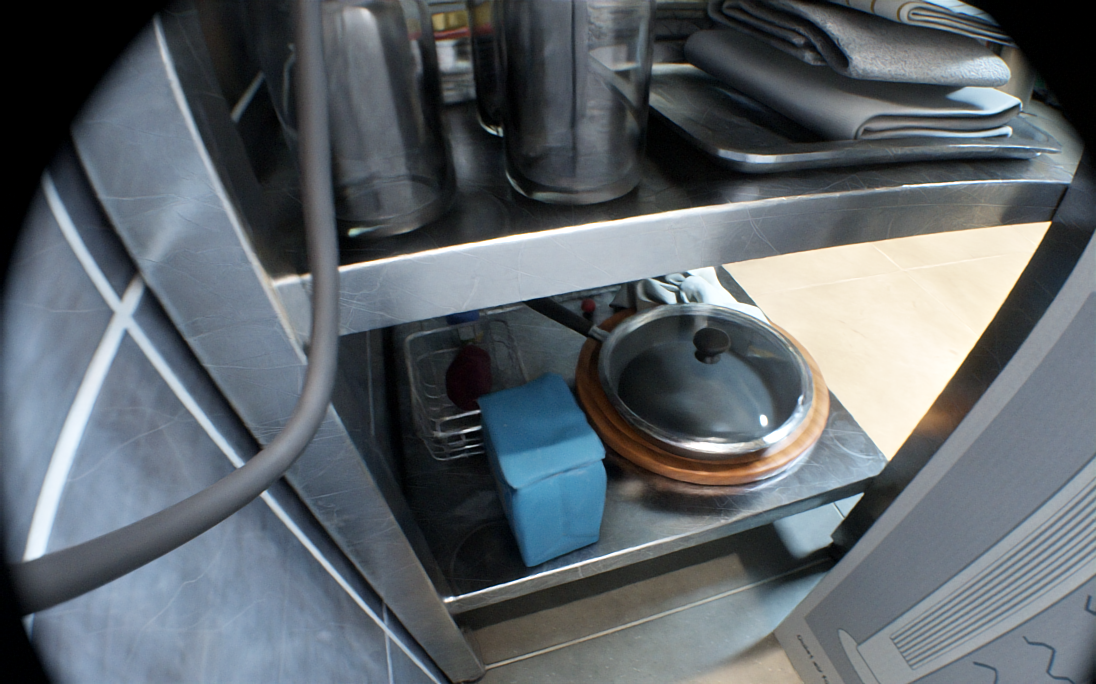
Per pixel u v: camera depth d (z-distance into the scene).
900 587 0.410
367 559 0.323
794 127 0.327
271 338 0.187
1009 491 0.295
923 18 0.240
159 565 0.140
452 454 0.622
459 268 0.234
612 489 0.587
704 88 0.382
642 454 0.593
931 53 0.270
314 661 0.235
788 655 0.625
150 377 0.157
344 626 0.291
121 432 0.136
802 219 0.269
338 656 0.268
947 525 0.349
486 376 0.608
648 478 0.597
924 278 1.185
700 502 0.575
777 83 0.321
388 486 0.303
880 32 0.268
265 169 0.296
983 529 0.320
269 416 0.214
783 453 0.591
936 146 0.269
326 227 0.103
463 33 0.329
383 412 0.593
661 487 0.588
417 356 0.740
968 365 0.436
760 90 0.335
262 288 0.171
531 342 0.758
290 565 0.238
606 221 0.240
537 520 0.448
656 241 0.254
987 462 0.306
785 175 0.276
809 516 0.762
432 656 0.493
